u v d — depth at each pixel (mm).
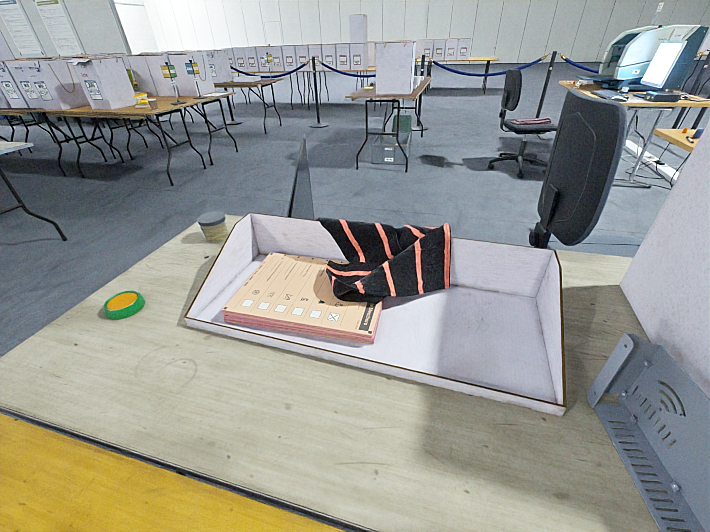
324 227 723
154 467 429
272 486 407
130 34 18188
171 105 3306
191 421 480
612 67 3306
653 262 600
